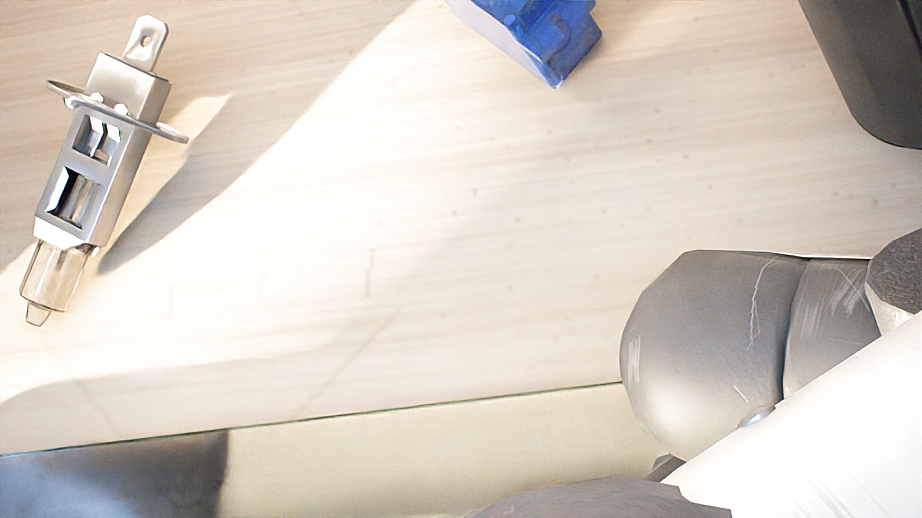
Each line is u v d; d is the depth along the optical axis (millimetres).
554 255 322
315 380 328
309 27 352
